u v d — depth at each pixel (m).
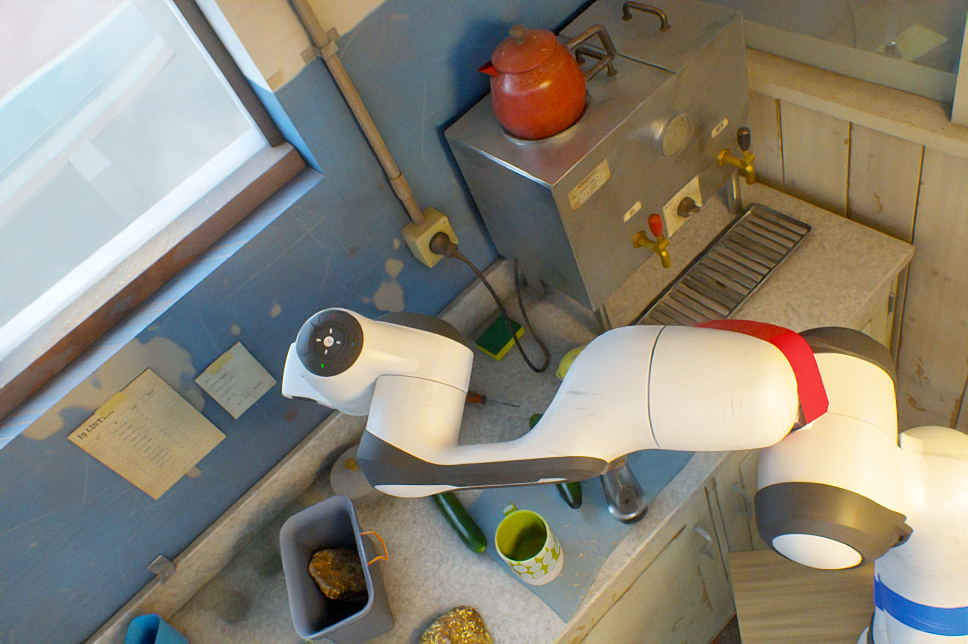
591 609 1.226
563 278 1.360
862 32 1.895
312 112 1.175
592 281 1.319
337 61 1.136
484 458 0.750
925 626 0.799
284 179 1.259
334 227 1.297
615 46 1.287
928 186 1.310
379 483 0.794
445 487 0.791
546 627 1.214
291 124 1.170
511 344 1.549
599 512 1.294
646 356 0.681
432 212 1.392
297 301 1.319
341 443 1.514
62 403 1.137
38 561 1.236
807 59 1.393
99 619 1.367
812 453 0.658
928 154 1.264
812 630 1.210
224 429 1.347
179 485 1.342
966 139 1.182
